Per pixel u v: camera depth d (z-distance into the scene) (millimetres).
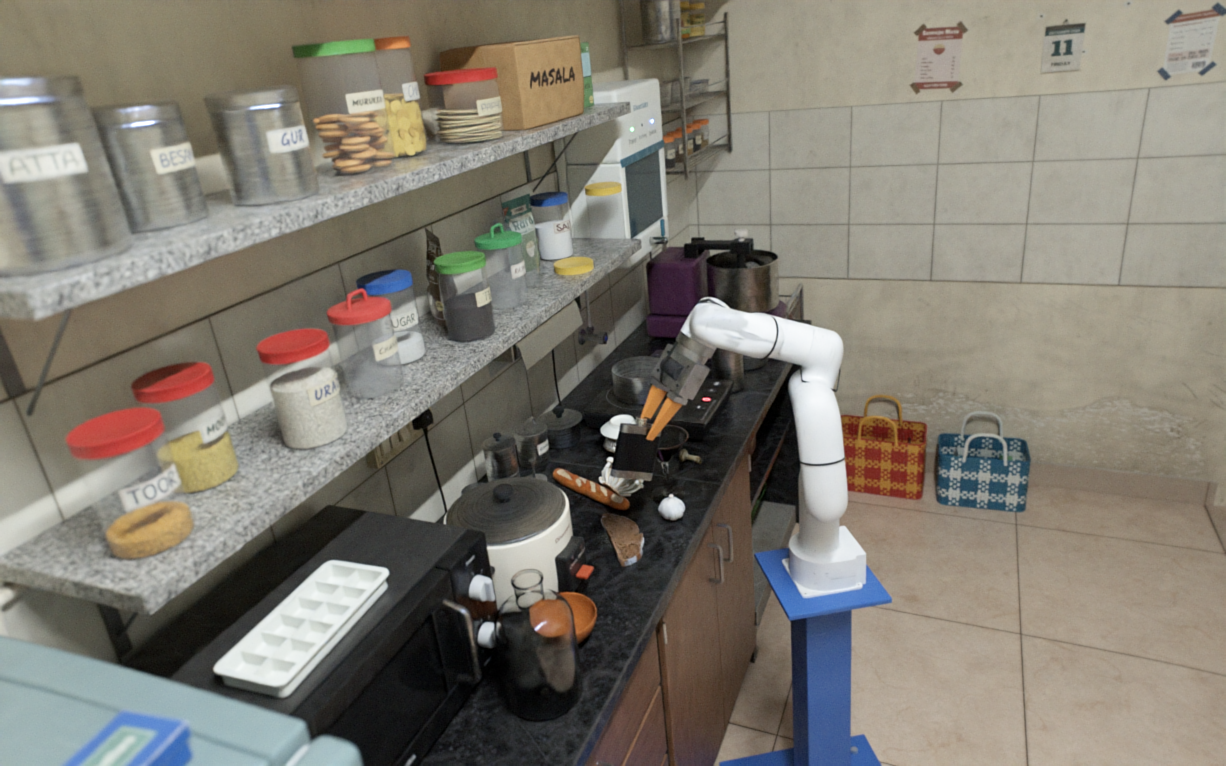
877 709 2332
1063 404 3136
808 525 1694
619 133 2208
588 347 2591
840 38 2952
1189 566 2774
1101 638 2508
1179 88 2629
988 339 3151
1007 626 2585
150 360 1208
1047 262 2960
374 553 1348
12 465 1047
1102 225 2850
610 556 1707
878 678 2435
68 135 860
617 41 2662
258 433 1301
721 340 1498
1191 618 2559
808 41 2996
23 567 1012
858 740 2226
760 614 2686
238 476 1174
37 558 1027
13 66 1032
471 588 1344
